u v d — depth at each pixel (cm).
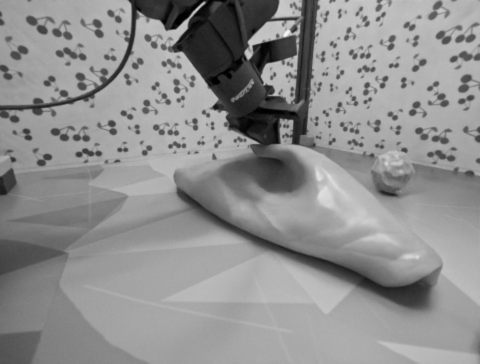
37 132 50.0
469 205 35.4
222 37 22.6
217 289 19.0
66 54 49.6
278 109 25.9
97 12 50.7
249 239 26.0
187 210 33.0
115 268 21.3
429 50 54.9
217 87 26.2
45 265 21.6
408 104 60.1
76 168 54.1
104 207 33.8
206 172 33.4
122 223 29.3
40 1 45.6
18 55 45.7
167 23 24.3
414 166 57.9
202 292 18.6
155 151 64.5
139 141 61.6
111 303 17.6
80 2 48.8
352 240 19.1
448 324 16.0
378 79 65.4
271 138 34.0
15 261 22.1
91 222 29.5
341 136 77.7
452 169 54.5
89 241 25.4
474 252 24.0
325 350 14.3
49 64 48.5
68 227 28.3
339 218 20.4
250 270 21.2
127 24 54.1
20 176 47.9
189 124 67.9
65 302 17.6
